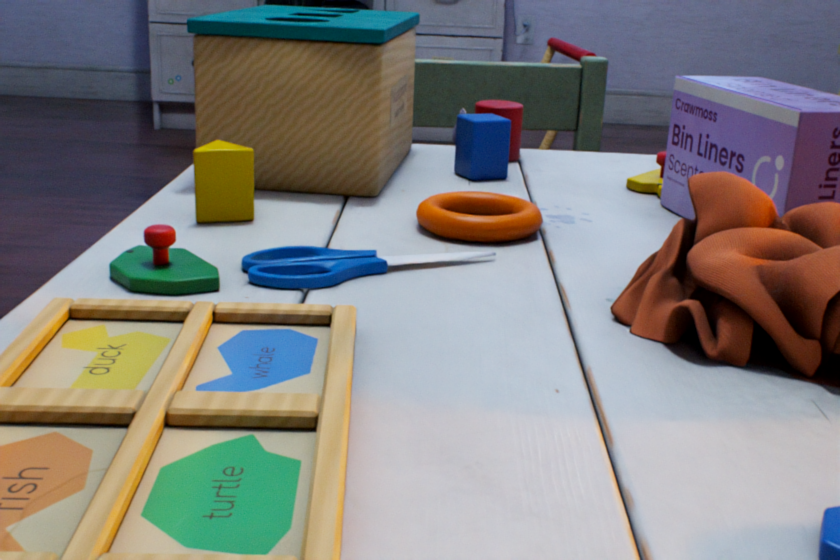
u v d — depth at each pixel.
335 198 0.682
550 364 0.420
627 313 0.471
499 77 1.194
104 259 0.532
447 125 1.208
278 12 0.754
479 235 0.584
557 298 0.502
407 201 0.682
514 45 4.049
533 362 0.421
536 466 0.336
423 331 0.450
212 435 0.336
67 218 2.389
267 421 0.341
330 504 0.285
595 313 0.483
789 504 0.319
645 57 4.047
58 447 0.324
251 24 0.656
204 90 0.676
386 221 0.630
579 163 0.833
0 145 3.175
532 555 0.286
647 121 4.115
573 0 3.986
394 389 0.390
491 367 0.414
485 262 0.555
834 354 0.422
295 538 0.280
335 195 0.690
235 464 0.318
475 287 0.513
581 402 0.385
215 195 0.603
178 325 0.431
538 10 4.002
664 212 0.683
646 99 4.087
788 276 0.427
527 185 0.756
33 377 0.374
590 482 0.327
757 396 0.398
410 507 0.308
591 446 0.351
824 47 4.013
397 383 0.395
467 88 1.195
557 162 0.833
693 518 0.308
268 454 0.325
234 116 0.679
